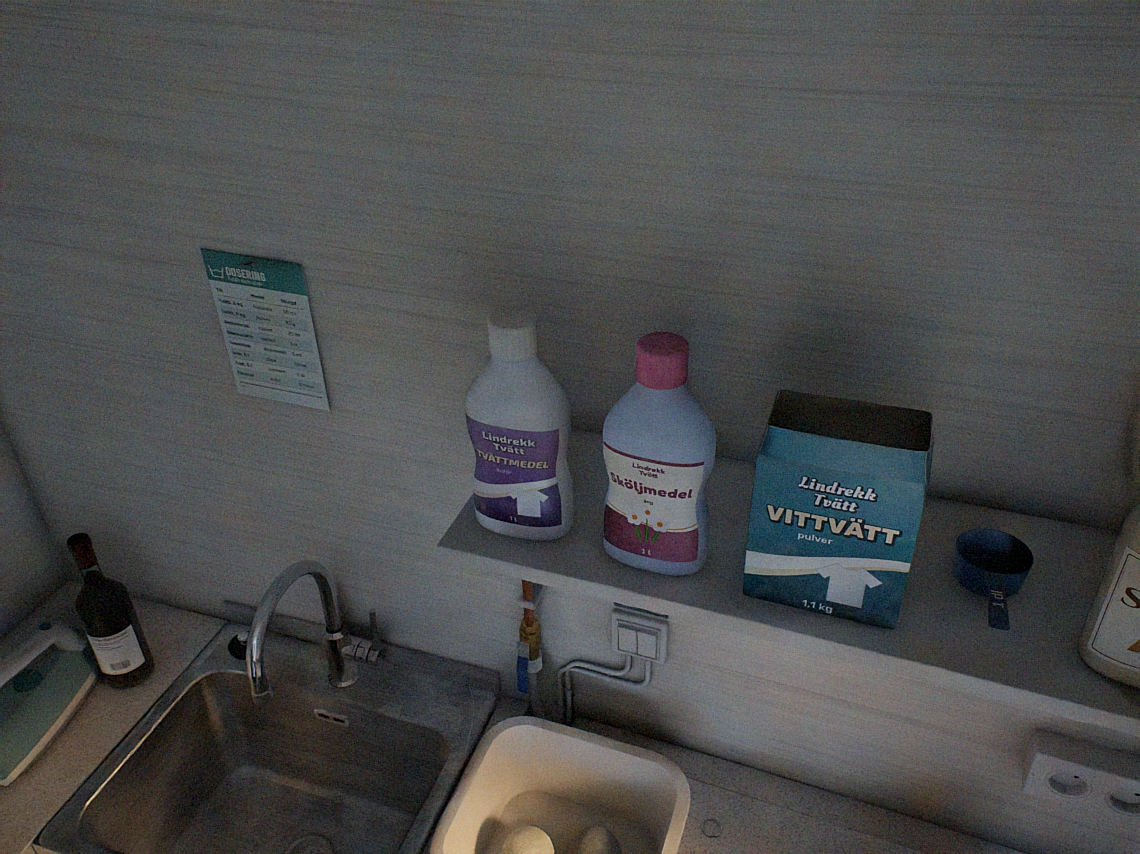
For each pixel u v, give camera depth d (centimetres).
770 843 142.7
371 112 112.9
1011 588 100.8
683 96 99.5
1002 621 94.4
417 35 105.9
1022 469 109.4
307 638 174.7
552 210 111.6
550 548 109.4
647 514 101.4
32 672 161.5
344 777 175.5
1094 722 91.9
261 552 166.6
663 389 92.9
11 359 160.2
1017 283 98.5
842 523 93.2
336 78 112.1
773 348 111.5
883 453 88.2
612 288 114.4
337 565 161.6
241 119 119.6
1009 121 91.0
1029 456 108.3
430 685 166.5
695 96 99.1
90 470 169.9
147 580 182.9
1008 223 95.7
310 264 128.3
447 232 118.1
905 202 97.8
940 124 93.0
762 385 114.7
